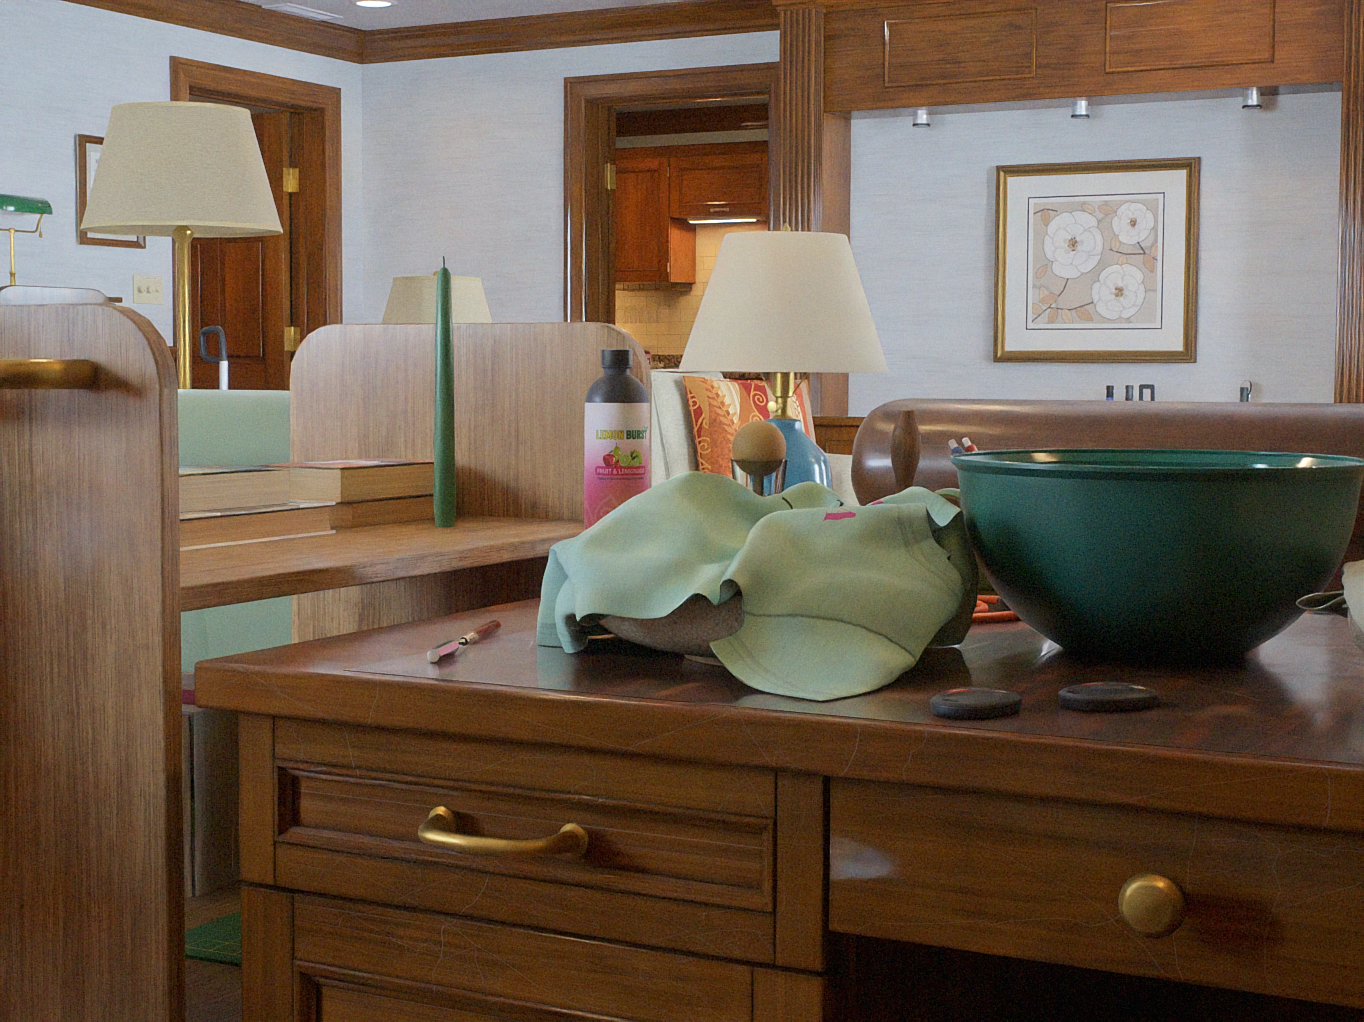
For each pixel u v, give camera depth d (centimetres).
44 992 150.1
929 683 126.6
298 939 135.2
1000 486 134.2
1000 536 135.2
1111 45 725.2
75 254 764.1
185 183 399.6
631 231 1164.4
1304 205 722.4
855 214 803.9
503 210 881.5
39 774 149.0
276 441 339.7
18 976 151.2
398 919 131.2
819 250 330.3
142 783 144.3
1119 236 752.2
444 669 131.7
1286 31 696.3
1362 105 676.7
